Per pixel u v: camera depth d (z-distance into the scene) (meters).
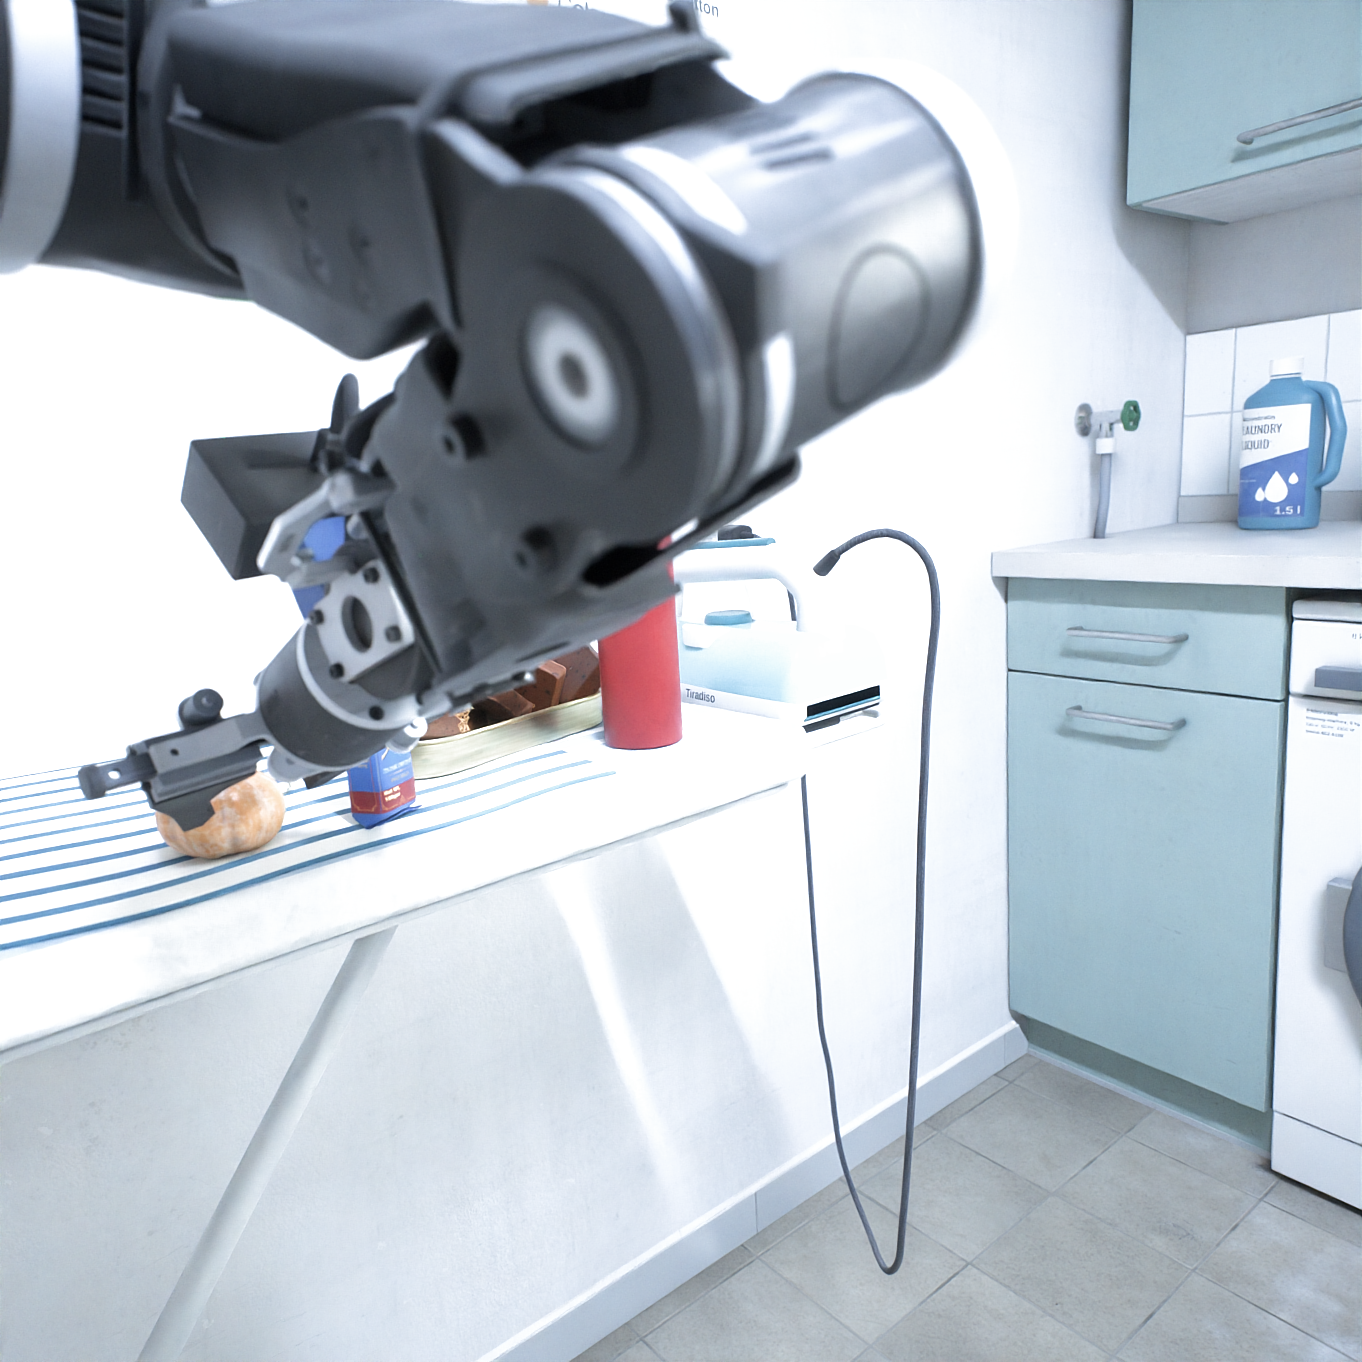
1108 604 1.594
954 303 0.187
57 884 0.517
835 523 1.460
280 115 0.218
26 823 0.623
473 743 0.678
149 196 0.272
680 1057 1.382
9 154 0.244
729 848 1.398
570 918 1.245
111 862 0.544
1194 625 1.500
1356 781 1.375
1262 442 1.735
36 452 0.860
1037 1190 1.557
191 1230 1.006
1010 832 1.798
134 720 0.926
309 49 0.205
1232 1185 1.550
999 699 1.755
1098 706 1.634
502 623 0.246
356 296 0.223
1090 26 1.706
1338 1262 1.400
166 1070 0.975
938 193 0.178
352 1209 1.108
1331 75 1.489
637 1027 1.329
